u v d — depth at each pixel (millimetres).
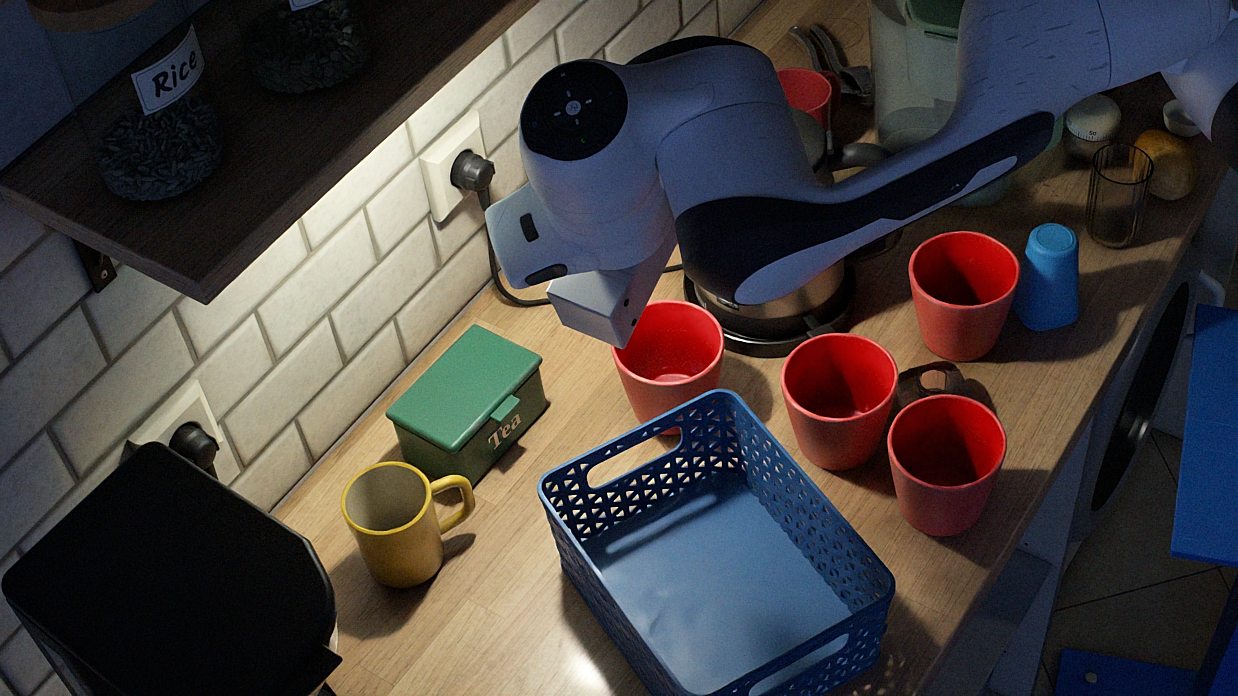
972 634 1871
